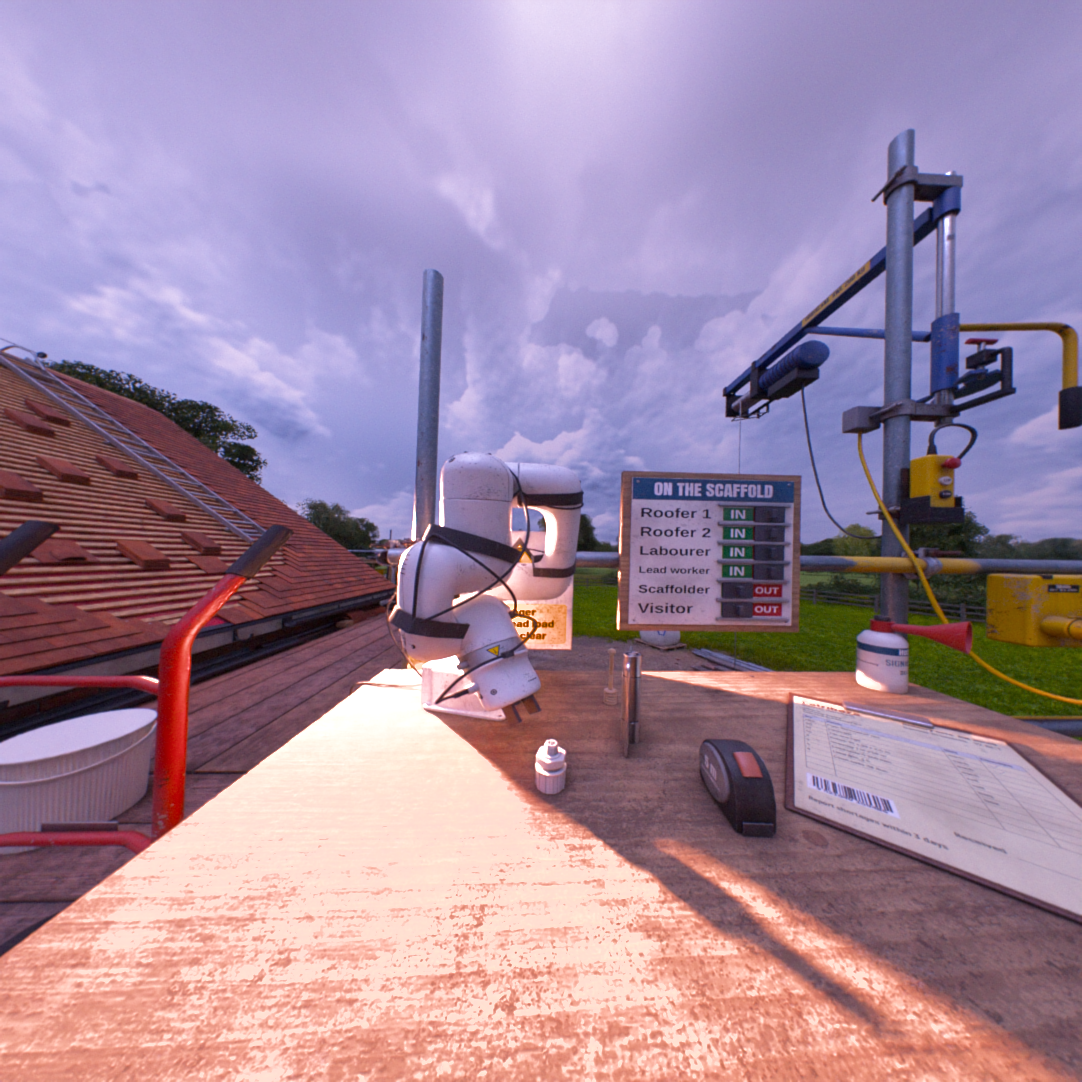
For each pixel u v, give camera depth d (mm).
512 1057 146
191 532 2917
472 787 315
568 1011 161
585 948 187
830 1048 151
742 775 275
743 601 698
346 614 3710
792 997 168
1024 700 6336
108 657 1687
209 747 1359
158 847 246
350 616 3710
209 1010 159
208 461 4596
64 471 2562
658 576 699
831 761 360
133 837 433
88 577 1988
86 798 944
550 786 307
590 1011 161
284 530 531
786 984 173
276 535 519
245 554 487
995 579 727
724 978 175
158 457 3665
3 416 2745
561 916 204
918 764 357
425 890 218
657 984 172
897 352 816
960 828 272
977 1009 165
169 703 399
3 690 1360
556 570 475
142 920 197
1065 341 823
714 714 471
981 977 177
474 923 199
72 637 1619
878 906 213
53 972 173
